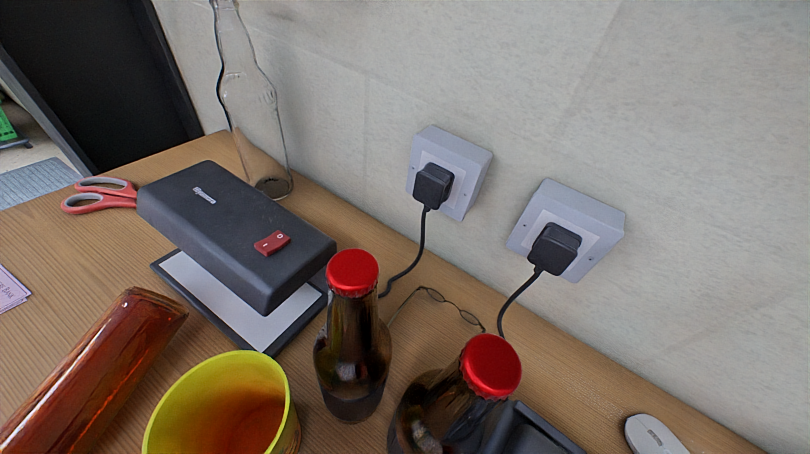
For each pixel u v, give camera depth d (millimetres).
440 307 406
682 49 202
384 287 413
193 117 642
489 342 135
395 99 350
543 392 350
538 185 314
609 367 384
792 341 268
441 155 316
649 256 294
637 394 366
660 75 216
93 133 562
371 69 344
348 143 437
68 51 488
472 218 390
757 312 270
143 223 424
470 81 291
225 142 578
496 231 381
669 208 261
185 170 349
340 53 355
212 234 294
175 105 648
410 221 462
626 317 348
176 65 577
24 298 332
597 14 215
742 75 195
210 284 364
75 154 515
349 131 422
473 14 258
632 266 309
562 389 356
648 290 315
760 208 228
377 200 477
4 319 316
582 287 358
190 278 366
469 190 322
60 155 1692
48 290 342
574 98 252
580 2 217
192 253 299
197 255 296
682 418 355
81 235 396
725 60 195
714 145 221
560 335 405
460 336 382
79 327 321
